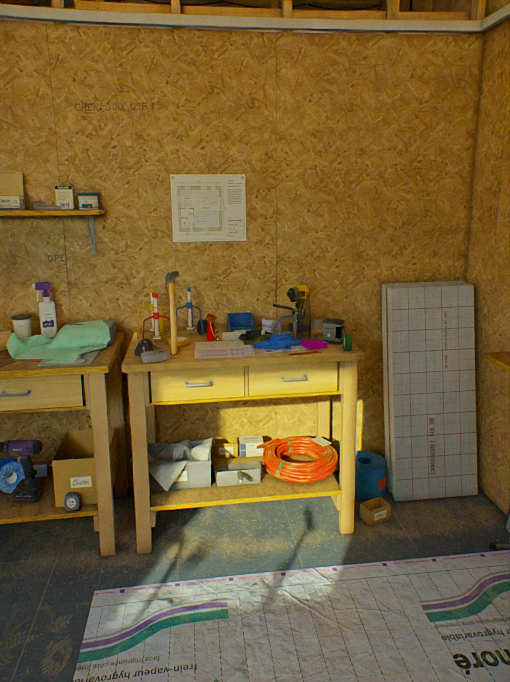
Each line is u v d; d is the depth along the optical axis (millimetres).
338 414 3370
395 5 2971
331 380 2656
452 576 2513
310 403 3331
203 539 2792
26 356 2625
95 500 2691
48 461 3124
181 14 2800
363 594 2401
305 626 2234
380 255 3212
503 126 2886
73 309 3034
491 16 2913
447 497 3152
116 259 3013
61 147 2870
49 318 2913
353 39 2963
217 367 2542
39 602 2388
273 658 2083
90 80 2828
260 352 2663
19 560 2661
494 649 2123
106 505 2632
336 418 3373
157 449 3011
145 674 2024
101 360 2565
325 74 2977
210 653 2110
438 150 3140
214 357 2579
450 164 3165
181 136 2938
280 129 2999
